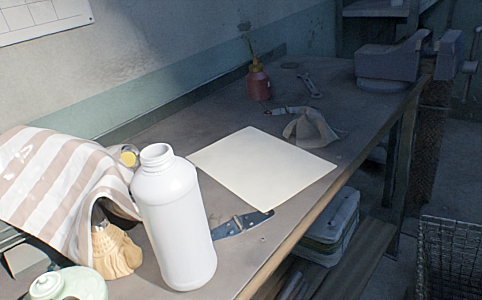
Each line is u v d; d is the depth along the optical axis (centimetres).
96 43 84.5
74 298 33.4
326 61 131.9
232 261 53.2
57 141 56.3
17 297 53.0
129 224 64.3
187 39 106.3
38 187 55.0
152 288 50.9
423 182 159.8
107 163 55.2
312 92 105.5
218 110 105.1
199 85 112.9
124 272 53.2
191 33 107.0
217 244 56.8
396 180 135.6
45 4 73.1
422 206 171.1
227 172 74.6
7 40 69.4
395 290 141.4
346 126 85.4
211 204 66.1
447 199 182.8
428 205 179.5
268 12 134.4
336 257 129.1
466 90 92.4
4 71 71.0
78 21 79.1
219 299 47.7
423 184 158.8
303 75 119.7
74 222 53.1
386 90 99.1
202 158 81.3
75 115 84.7
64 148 56.2
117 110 93.4
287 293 116.6
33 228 54.4
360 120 87.1
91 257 49.6
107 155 57.0
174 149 87.3
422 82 107.3
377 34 232.0
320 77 117.7
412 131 121.9
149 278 52.6
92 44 83.8
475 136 230.7
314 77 118.5
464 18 221.6
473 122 246.4
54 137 56.4
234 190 68.7
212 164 78.3
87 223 48.1
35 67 75.3
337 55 187.7
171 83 105.6
